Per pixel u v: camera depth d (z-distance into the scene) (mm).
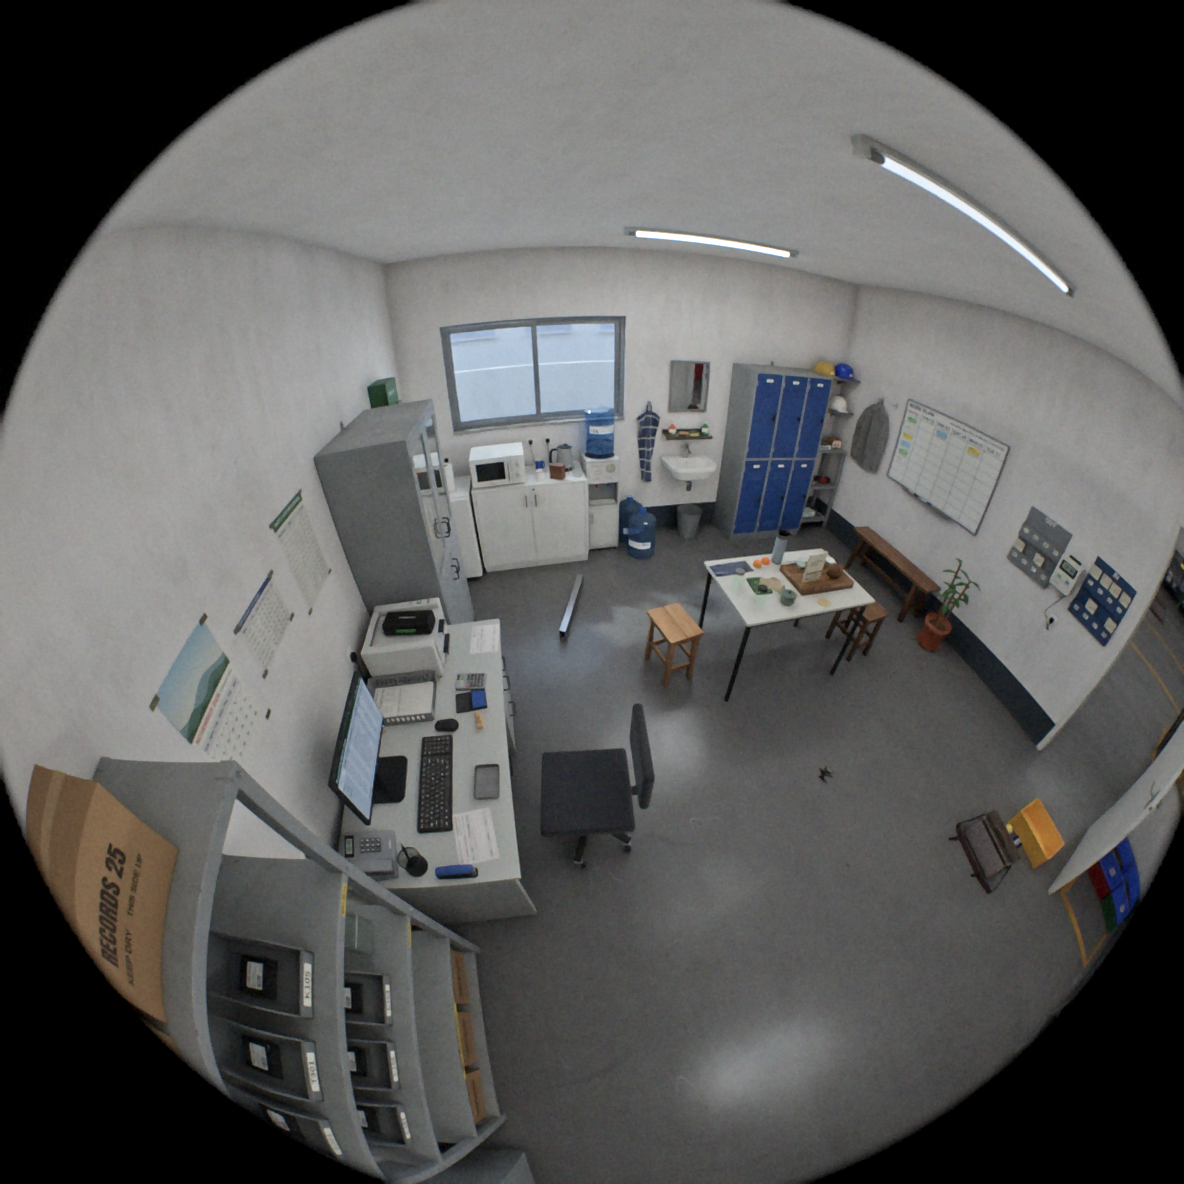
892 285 2724
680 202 1404
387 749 1682
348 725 1325
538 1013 1386
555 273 2975
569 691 2924
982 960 1223
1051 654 2134
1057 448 1875
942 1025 1013
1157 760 1007
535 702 2846
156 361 643
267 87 166
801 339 3657
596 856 2023
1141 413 1066
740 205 1340
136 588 644
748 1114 920
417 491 1894
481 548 3864
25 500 286
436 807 1467
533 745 2577
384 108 431
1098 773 1858
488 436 3732
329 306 1731
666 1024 1340
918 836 1924
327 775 1446
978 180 427
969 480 2734
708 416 4031
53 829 180
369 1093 541
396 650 1861
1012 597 2479
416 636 1981
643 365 3608
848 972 1415
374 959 880
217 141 251
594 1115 985
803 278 3261
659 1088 1089
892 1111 667
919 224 960
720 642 3291
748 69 345
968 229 787
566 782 1905
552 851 2043
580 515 3875
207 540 932
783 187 1006
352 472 1746
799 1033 1219
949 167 446
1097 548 1685
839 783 2279
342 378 1987
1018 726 2402
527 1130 902
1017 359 1987
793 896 1781
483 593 3797
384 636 1977
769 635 3343
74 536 447
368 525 1920
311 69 186
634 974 1539
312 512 1641
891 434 3509
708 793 2301
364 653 1836
